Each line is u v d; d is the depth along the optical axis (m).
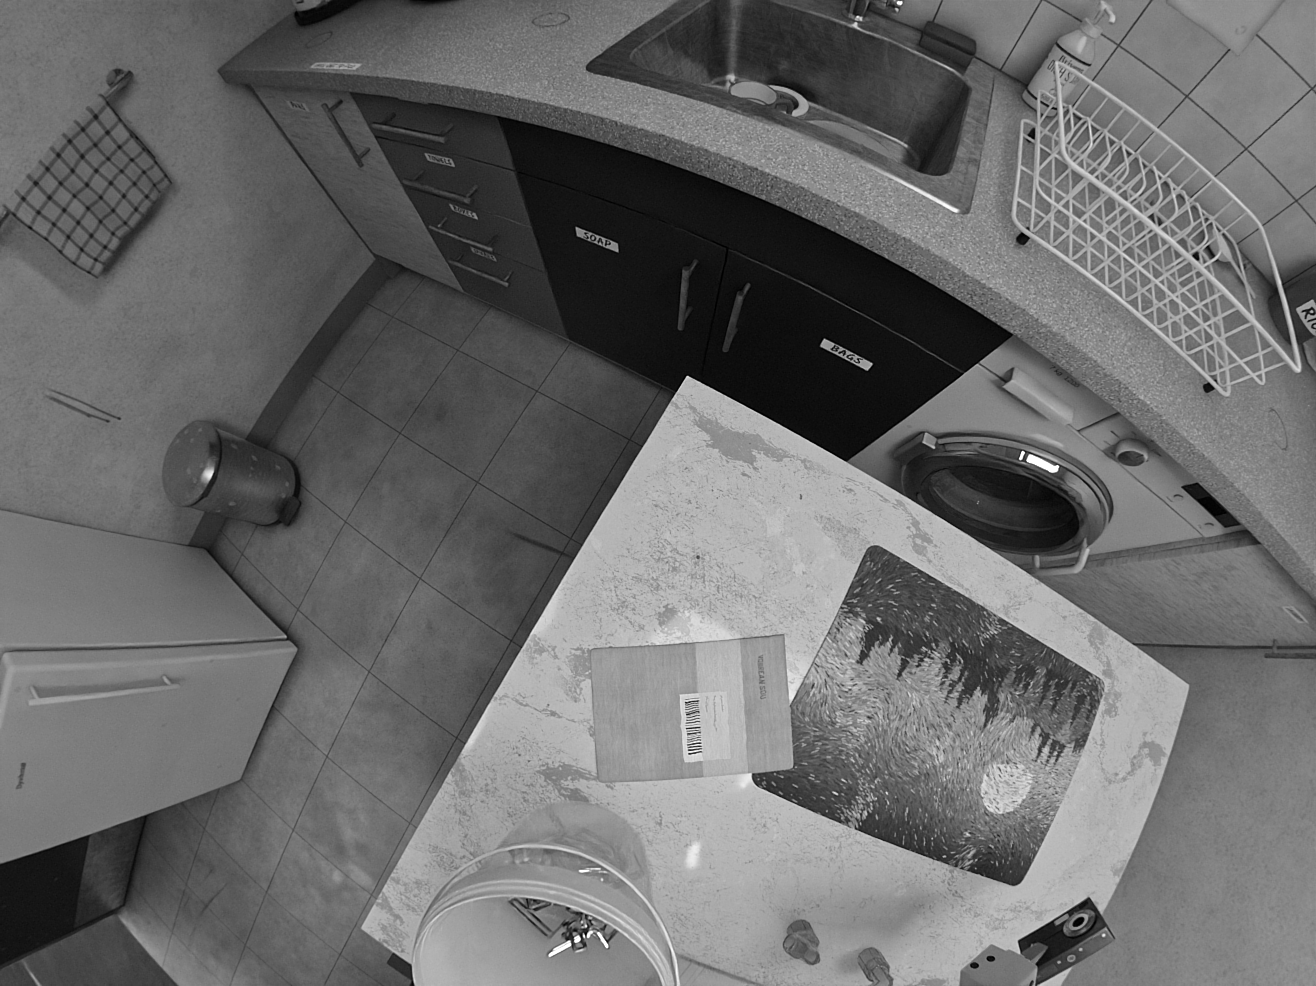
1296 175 0.293
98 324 0.635
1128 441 0.487
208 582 1.036
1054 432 0.588
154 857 0.905
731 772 0.427
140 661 0.599
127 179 0.518
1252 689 0.533
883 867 0.397
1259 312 0.425
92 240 0.510
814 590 0.479
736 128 0.449
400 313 1.430
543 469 1.290
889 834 0.404
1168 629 0.751
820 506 0.503
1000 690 0.442
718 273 0.685
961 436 0.732
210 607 0.945
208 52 0.542
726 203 0.545
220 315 0.948
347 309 1.380
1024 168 0.429
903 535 0.494
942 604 0.470
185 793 0.769
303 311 1.213
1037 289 0.400
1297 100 0.220
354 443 1.310
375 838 1.010
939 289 0.483
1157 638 0.816
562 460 1.296
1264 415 0.372
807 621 0.471
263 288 1.038
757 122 0.454
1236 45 0.239
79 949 0.693
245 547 1.221
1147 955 0.417
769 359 0.830
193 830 0.957
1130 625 0.855
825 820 0.415
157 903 0.850
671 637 0.467
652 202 0.607
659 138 0.452
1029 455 0.635
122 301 0.670
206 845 0.948
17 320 0.451
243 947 0.851
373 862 0.989
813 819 0.415
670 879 0.399
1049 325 0.389
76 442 0.674
